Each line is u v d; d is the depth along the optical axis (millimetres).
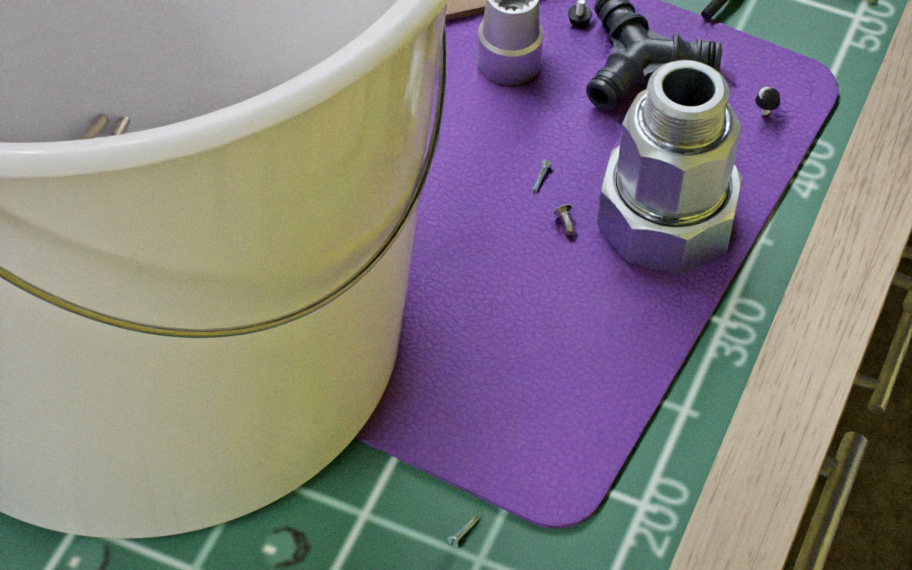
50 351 655
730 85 931
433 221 878
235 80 876
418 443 807
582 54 941
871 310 857
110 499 746
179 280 629
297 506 792
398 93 637
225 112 564
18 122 875
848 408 1907
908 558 1809
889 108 928
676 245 845
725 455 811
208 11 849
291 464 770
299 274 662
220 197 601
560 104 921
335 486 798
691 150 815
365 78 605
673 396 827
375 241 695
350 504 793
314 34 830
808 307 857
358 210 664
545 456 805
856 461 923
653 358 835
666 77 815
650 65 922
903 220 887
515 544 783
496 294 854
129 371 668
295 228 638
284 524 787
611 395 823
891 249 877
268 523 787
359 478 800
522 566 777
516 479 798
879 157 910
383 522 788
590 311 849
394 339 797
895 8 968
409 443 807
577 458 804
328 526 786
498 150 904
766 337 847
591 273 862
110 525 765
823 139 915
